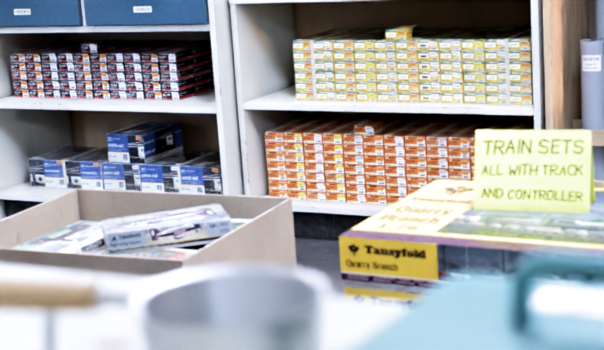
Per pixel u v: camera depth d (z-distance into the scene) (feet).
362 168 11.682
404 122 12.069
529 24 11.646
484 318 1.490
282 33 12.520
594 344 1.385
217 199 7.746
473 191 6.655
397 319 1.506
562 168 6.126
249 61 11.969
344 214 11.810
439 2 11.997
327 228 11.927
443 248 5.735
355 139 11.652
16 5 12.497
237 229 6.924
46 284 1.645
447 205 6.404
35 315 1.888
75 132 14.316
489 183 6.255
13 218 7.569
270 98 12.051
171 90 12.367
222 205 7.741
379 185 11.643
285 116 12.648
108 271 6.592
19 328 1.834
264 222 7.224
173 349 1.508
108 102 12.514
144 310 1.612
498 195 6.237
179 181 12.569
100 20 12.078
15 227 7.589
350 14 12.444
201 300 1.696
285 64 12.602
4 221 7.492
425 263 5.797
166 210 7.370
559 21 10.584
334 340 1.699
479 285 1.611
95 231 7.505
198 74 12.635
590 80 10.578
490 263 5.641
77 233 7.487
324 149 11.812
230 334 1.479
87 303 1.624
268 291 1.695
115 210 8.074
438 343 1.419
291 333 1.510
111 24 12.032
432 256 5.771
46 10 12.343
